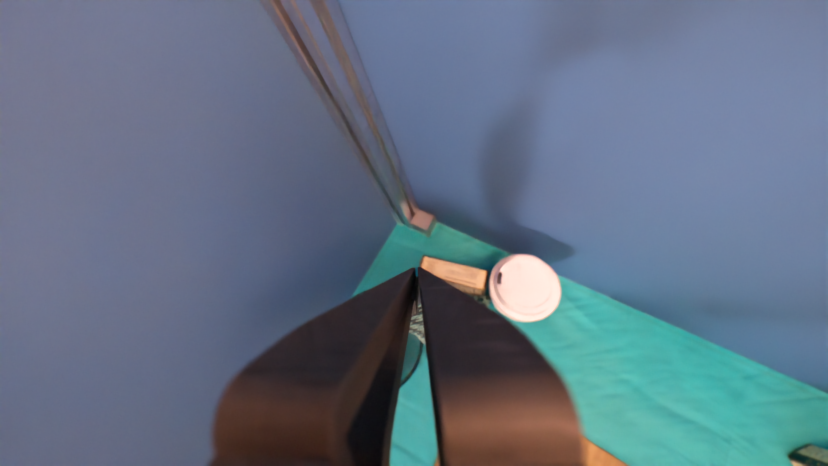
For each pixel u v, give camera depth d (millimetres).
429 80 226
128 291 196
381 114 305
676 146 168
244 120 217
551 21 145
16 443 176
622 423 363
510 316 334
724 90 132
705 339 378
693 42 123
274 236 293
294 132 261
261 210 265
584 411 377
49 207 148
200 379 286
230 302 279
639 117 164
